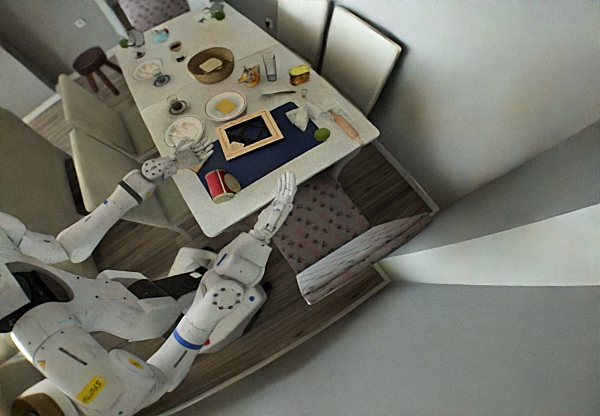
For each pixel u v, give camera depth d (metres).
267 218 0.566
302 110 1.045
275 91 1.144
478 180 1.218
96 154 0.915
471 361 0.408
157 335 0.662
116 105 2.046
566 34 0.475
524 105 0.753
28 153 1.252
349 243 1.132
